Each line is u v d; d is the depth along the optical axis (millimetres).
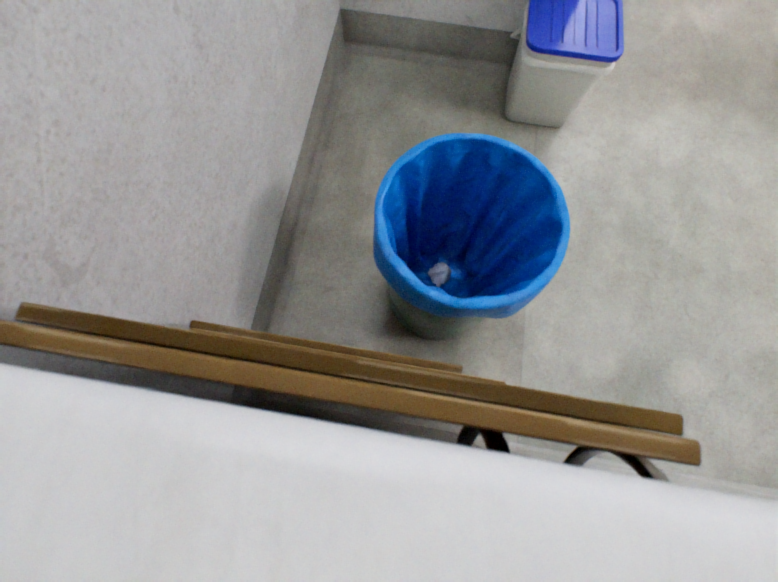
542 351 1063
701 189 1224
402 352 1058
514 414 225
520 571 154
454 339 1070
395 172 650
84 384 183
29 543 155
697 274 1137
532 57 1037
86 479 162
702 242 1169
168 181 542
